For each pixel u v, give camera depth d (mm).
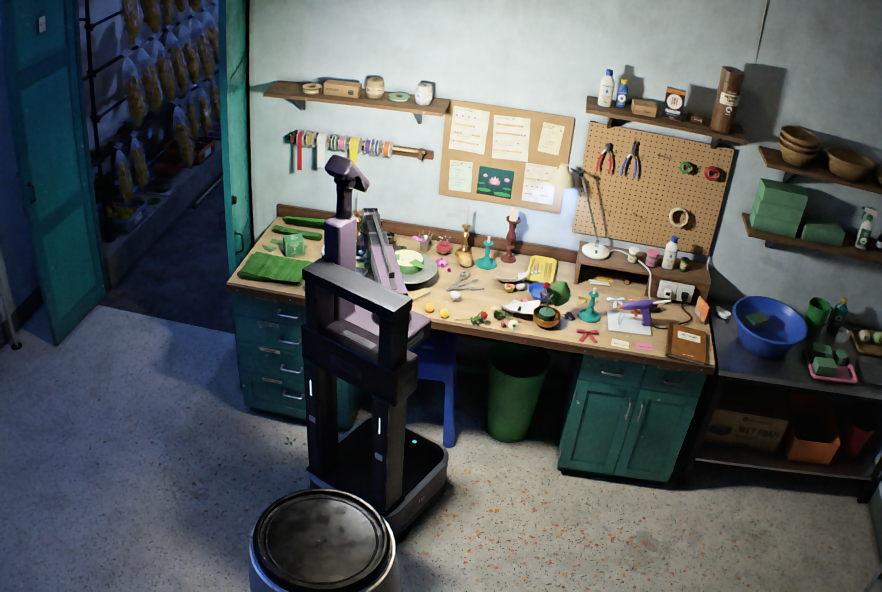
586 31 3312
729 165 3487
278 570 2162
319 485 3386
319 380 3107
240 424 3993
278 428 4000
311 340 3024
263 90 3747
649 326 3513
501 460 3944
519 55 3433
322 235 3975
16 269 4334
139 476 3592
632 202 3691
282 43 3595
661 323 3552
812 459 3703
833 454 3657
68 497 3397
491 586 3271
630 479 3866
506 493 3754
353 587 2137
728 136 3238
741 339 3558
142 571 3115
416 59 3532
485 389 4403
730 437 3785
